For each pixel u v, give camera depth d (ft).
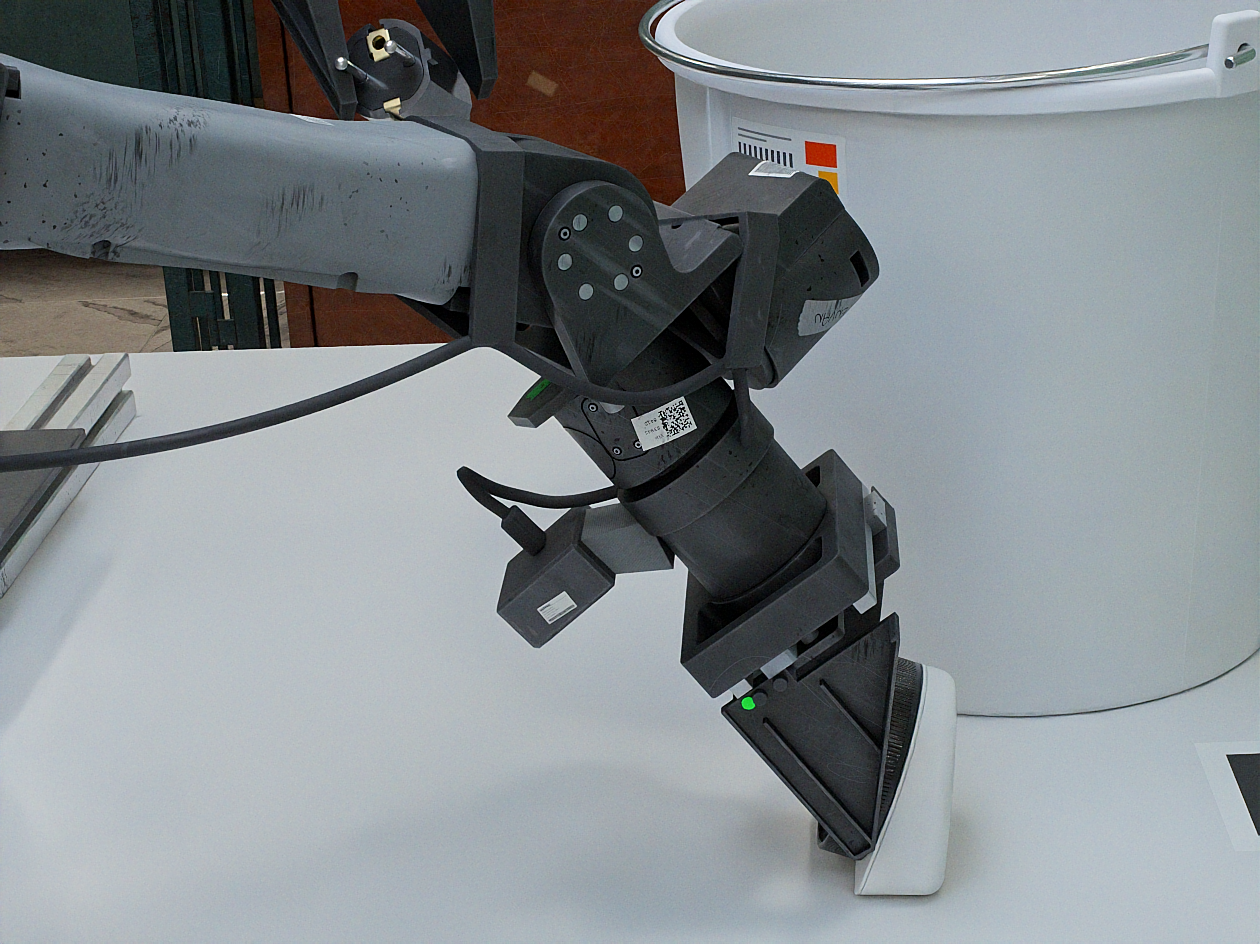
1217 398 3.354
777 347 2.914
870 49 4.023
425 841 3.273
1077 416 3.296
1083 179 3.152
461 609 3.958
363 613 3.964
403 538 4.245
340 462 4.603
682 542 2.947
